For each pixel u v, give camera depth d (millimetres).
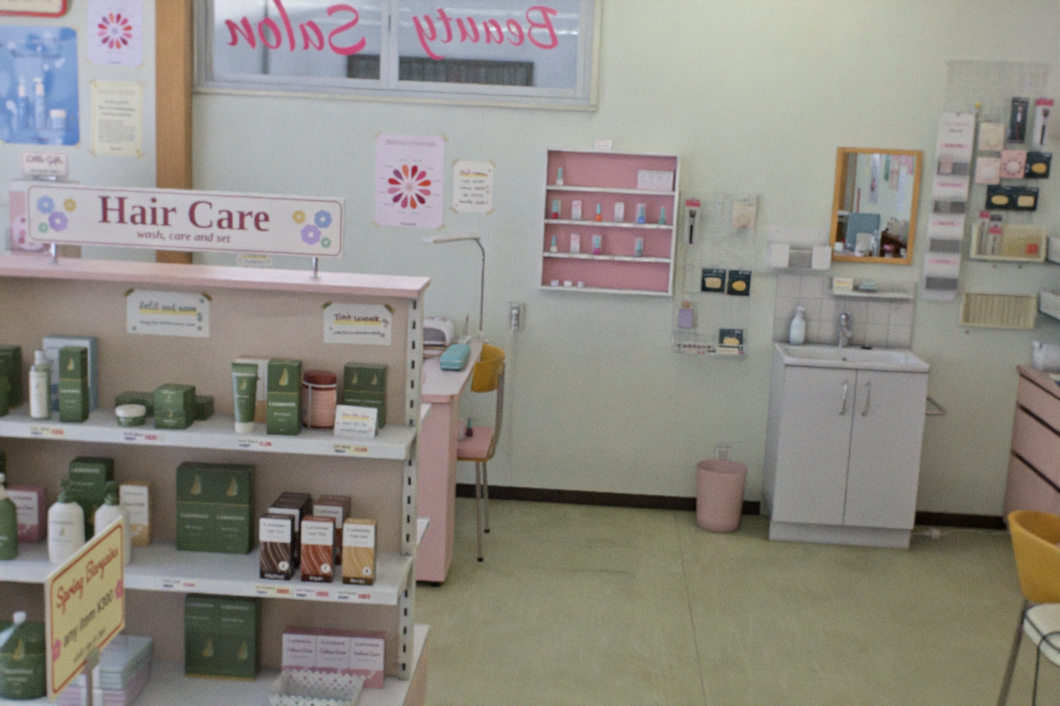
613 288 5770
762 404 5862
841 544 5587
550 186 5652
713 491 5630
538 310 5840
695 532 5659
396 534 3375
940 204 5631
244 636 3352
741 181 5692
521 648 4357
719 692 4095
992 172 5567
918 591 5069
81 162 5832
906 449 5448
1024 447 5643
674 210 5642
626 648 4398
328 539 3125
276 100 5737
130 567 3189
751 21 5570
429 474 4781
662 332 5828
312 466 3355
